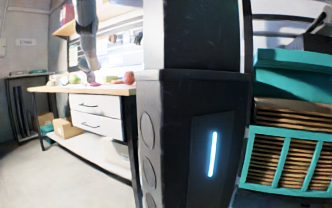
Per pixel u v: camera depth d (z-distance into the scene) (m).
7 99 1.878
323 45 0.423
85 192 1.169
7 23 1.607
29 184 1.107
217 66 0.264
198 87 0.232
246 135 0.594
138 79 0.270
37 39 2.231
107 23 1.597
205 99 0.244
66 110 2.402
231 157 0.314
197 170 0.265
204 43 0.241
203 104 0.243
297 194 0.504
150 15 0.238
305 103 0.694
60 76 1.733
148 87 0.238
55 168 1.458
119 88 0.747
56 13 2.173
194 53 0.235
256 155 0.658
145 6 0.253
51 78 1.731
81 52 1.847
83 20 0.470
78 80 1.347
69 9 1.582
